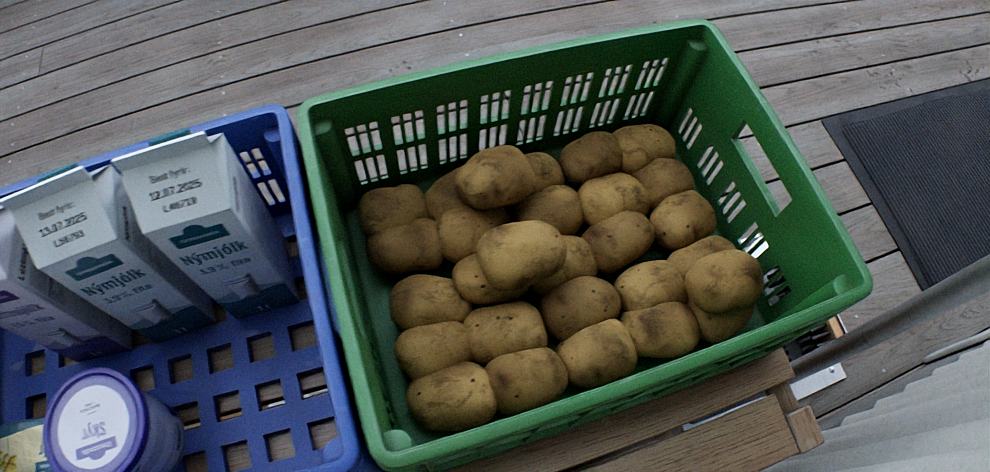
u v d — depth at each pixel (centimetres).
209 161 36.1
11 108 127.6
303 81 131.6
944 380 69.4
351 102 46.6
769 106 47.1
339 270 39.2
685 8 147.3
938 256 116.3
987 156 130.3
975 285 38.3
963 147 131.1
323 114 46.7
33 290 37.4
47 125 125.2
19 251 36.5
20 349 51.0
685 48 53.2
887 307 111.0
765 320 54.8
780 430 51.6
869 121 132.8
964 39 151.5
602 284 51.3
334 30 139.1
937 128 133.4
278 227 53.4
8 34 139.7
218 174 36.5
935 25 153.3
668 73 56.9
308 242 40.1
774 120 46.4
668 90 58.7
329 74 132.6
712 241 53.8
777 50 142.3
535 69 50.2
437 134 54.4
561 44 49.1
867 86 138.9
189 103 128.3
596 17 143.8
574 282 51.6
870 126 132.0
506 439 42.9
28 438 43.6
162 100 128.7
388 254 52.1
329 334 37.2
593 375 48.5
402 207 54.0
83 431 39.1
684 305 51.0
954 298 40.6
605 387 36.3
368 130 50.6
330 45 136.8
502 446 48.3
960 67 145.6
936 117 135.1
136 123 125.6
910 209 121.6
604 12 144.8
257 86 130.7
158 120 126.0
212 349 52.8
